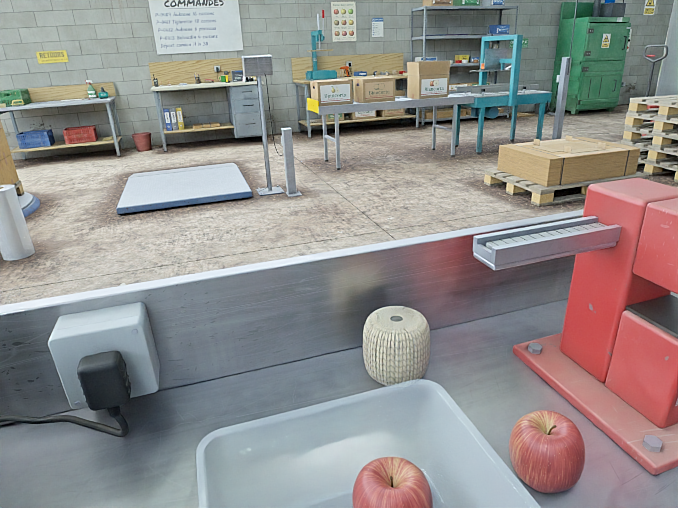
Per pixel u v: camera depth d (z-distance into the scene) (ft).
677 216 1.243
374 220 12.219
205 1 22.702
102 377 1.379
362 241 10.911
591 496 1.250
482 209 12.697
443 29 27.007
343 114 25.166
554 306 2.178
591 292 1.581
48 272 10.008
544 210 12.426
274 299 1.735
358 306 1.865
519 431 1.271
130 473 1.386
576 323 1.672
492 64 18.761
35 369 1.548
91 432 1.547
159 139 24.454
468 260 1.954
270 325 1.771
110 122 21.323
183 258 10.414
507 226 1.969
